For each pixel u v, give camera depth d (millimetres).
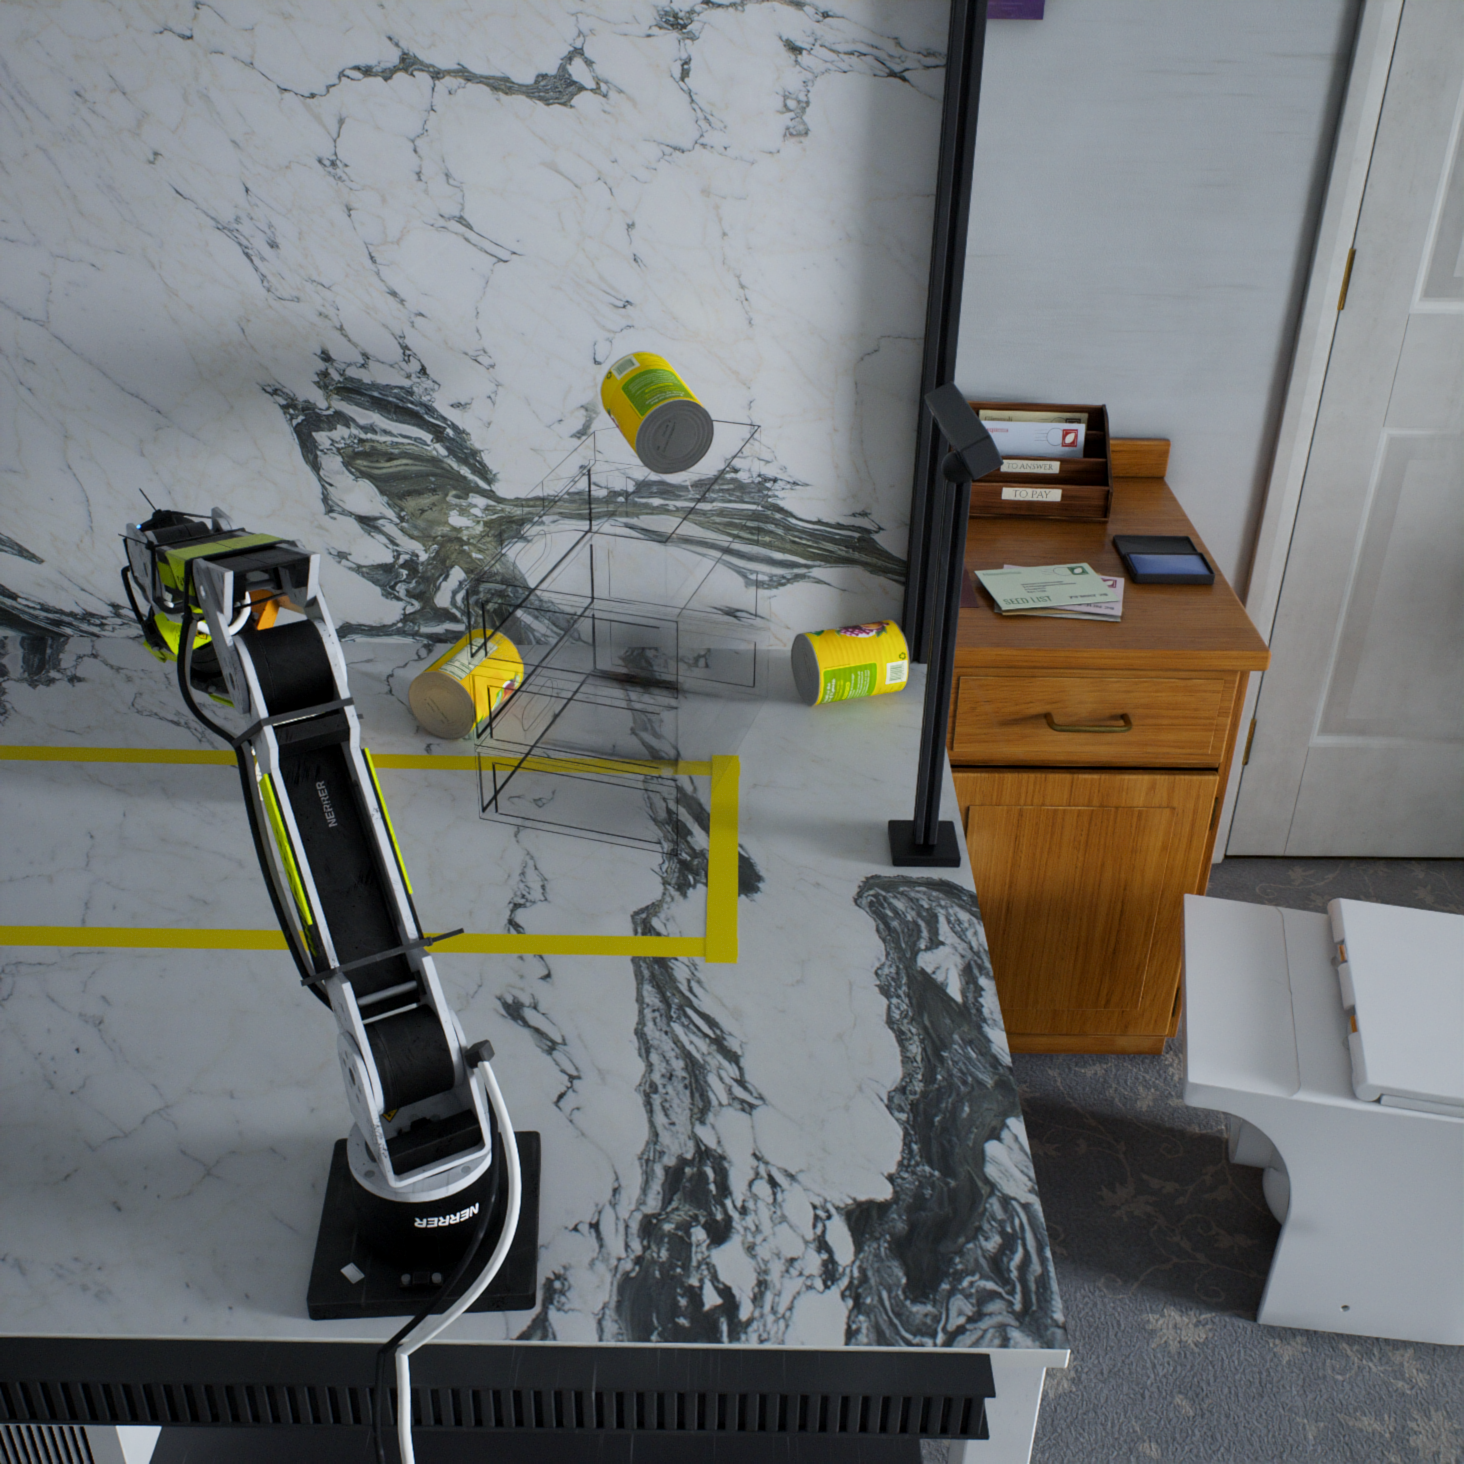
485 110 1515
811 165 1538
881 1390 990
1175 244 2388
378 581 1763
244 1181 1122
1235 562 2649
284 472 1700
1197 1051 1920
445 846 1468
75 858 1443
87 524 1731
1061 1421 1947
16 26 1481
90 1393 1000
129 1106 1182
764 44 1484
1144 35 2242
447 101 1511
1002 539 2343
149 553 1216
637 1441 1651
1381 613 2705
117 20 1478
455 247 1580
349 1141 1042
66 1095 1191
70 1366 996
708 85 1503
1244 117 2298
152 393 1657
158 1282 1047
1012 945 2315
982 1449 1080
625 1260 1069
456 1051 1022
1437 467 2573
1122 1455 1909
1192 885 2265
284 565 1083
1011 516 2399
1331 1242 1978
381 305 1609
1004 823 2208
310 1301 1017
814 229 1569
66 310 1614
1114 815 2202
